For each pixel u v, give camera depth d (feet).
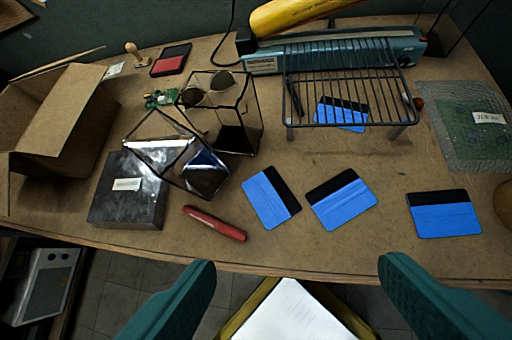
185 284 0.228
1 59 2.020
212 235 0.977
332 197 0.928
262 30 1.079
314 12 0.960
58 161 1.105
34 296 2.760
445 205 0.812
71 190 1.305
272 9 0.981
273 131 1.167
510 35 1.403
